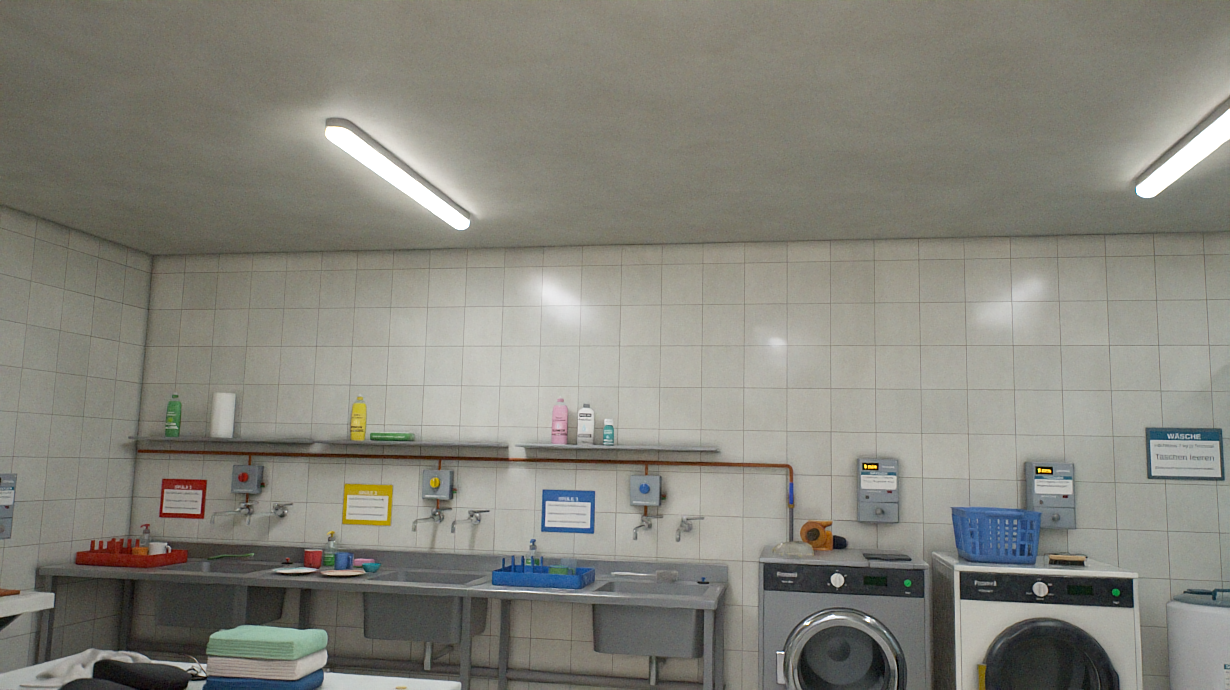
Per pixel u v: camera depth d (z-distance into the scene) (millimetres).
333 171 3554
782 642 3638
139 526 4941
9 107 2969
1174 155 3077
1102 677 3377
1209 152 2948
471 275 4766
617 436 4521
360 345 4833
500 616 4518
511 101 2824
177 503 4909
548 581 4020
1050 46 2378
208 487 4894
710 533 4380
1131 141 3038
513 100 2815
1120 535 4052
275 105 2900
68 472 4536
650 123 2978
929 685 3520
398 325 4807
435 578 4463
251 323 4967
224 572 4670
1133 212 3853
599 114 2912
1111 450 4101
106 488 4784
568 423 4574
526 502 4565
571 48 2454
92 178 3717
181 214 4242
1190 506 4015
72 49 2531
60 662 2356
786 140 3104
